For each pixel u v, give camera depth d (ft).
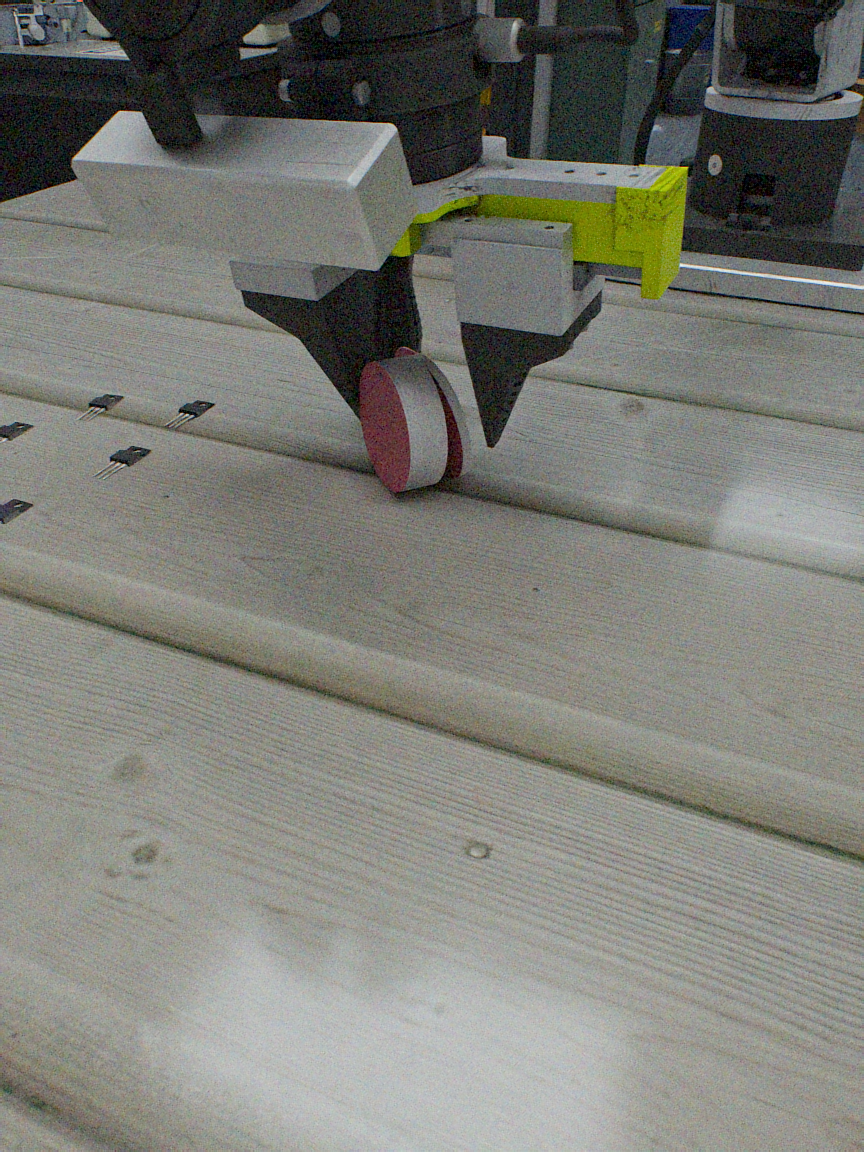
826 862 0.726
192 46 0.697
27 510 1.156
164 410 1.395
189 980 0.643
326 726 0.847
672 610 0.993
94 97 5.583
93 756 0.815
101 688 0.887
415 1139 0.559
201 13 0.673
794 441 1.321
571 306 0.959
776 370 1.533
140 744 0.827
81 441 1.310
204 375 1.504
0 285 1.872
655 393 1.455
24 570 1.048
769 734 0.841
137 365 1.537
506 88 10.496
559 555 1.079
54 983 0.640
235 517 1.144
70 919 0.681
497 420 1.114
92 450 1.288
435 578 1.040
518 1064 0.596
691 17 18.288
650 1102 0.577
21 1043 0.606
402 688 0.889
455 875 0.715
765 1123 0.568
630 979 0.645
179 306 1.775
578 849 0.735
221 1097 0.579
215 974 0.646
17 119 8.284
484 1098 0.579
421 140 0.896
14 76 5.696
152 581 1.032
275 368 1.529
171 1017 0.621
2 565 1.056
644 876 0.715
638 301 1.811
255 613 0.985
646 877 0.714
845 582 1.037
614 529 1.126
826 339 1.649
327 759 0.813
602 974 0.648
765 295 1.803
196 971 0.648
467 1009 0.626
